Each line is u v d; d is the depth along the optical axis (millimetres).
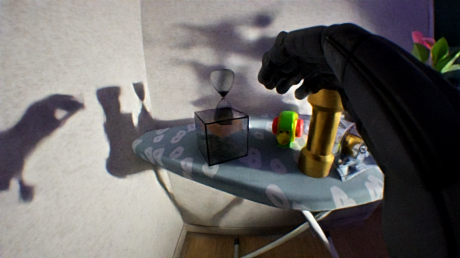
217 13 434
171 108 592
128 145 451
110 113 369
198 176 235
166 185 719
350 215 776
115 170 382
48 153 185
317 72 91
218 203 788
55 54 182
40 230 136
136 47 460
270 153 268
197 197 784
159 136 370
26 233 107
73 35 213
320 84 98
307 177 197
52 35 164
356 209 748
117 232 345
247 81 522
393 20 316
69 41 207
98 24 275
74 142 250
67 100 229
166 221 677
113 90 375
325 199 158
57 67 193
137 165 496
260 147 292
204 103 571
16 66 110
